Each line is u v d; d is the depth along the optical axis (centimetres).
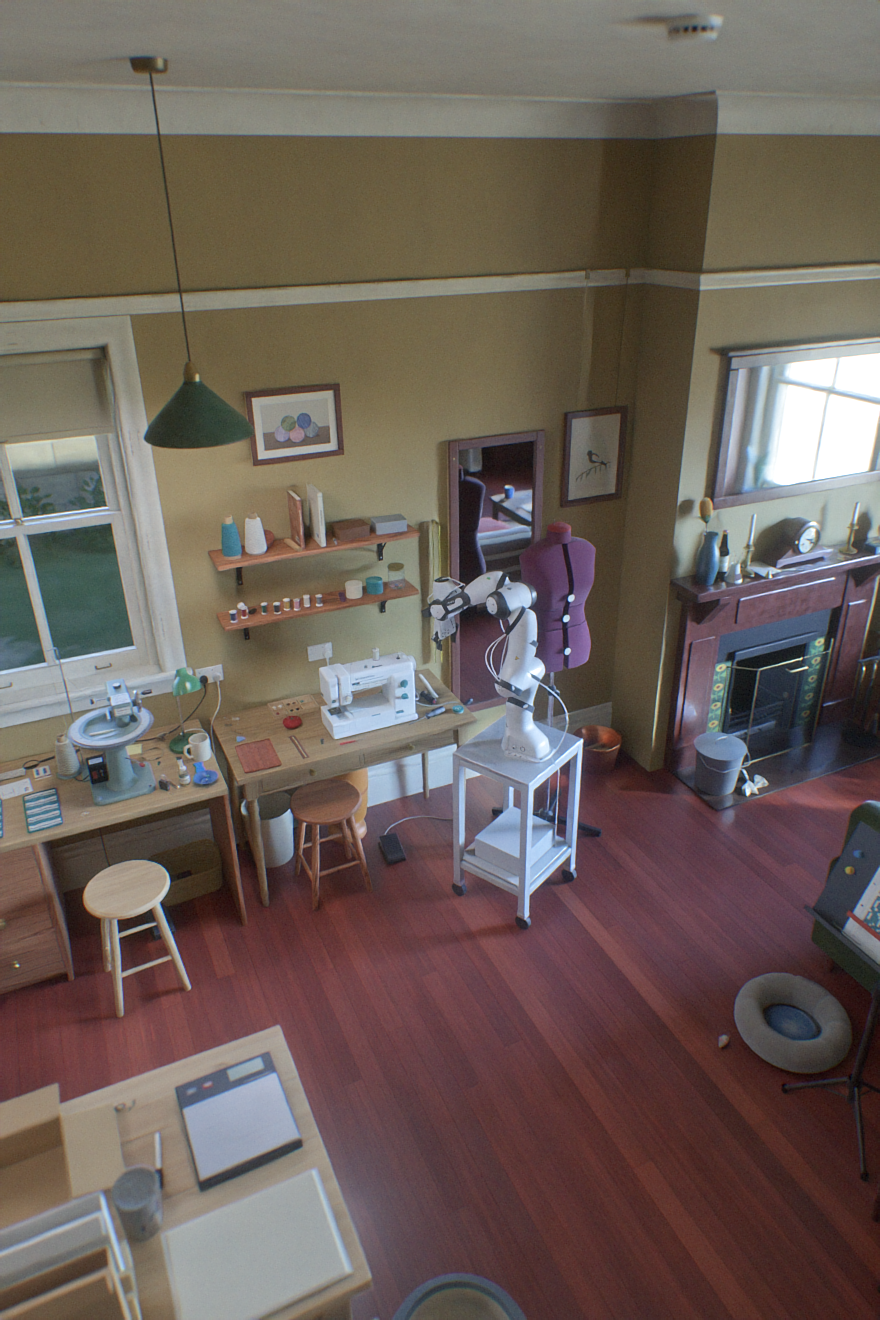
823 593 492.3
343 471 395.7
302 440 381.0
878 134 392.3
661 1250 274.6
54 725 387.4
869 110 381.7
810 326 421.0
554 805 470.1
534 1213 285.1
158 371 347.4
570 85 315.2
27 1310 150.2
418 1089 325.1
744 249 388.9
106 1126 206.6
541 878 394.0
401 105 340.0
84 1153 199.8
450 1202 288.6
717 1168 297.3
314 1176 202.5
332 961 380.0
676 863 432.2
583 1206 286.8
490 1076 329.5
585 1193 290.5
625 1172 296.6
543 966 375.9
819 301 417.3
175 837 433.7
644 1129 310.1
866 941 275.1
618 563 482.4
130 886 349.9
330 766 391.8
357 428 390.4
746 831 453.0
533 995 362.4
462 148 361.2
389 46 225.9
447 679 465.9
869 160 397.2
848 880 283.6
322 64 255.2
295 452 381.9
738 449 431.5
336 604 404.0
